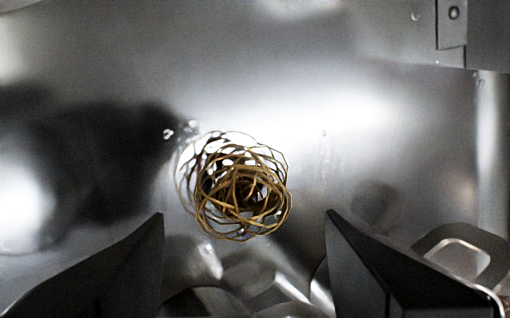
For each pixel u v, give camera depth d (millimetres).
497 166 338
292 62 256
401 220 315
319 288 288
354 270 143
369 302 129
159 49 227
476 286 239
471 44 295
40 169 220
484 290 242
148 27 223
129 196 239
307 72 261
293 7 249
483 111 320
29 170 218
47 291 118
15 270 226
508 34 270
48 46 209
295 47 255
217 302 251
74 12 209
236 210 238
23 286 230
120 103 227
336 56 266
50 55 210
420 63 290
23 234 224
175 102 237
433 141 309
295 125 266
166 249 254
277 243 281
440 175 319
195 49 234
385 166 299
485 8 279
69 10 208
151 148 238
